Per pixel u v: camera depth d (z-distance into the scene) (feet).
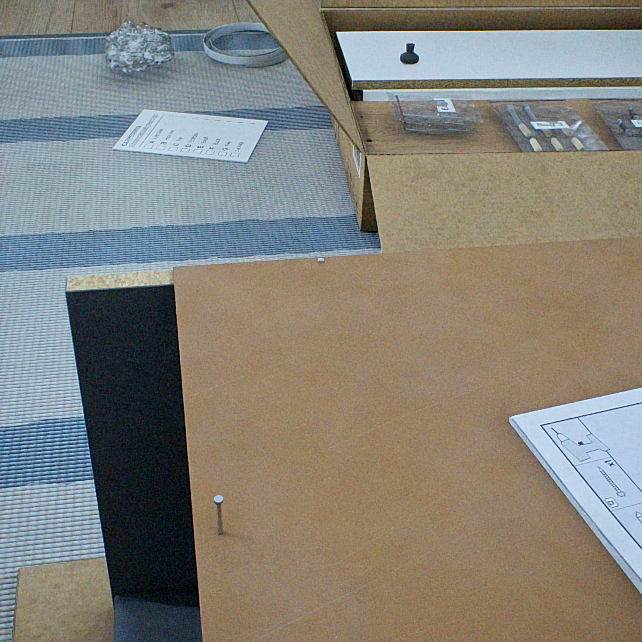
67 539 2.440
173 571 2.130
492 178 3.524
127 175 4.103
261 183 4.074
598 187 3.526
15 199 3.903
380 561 1.179
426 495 1.273
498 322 1.605
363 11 4.985
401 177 3.502
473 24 5.081
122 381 1.801
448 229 3.360
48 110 4.644
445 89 4.482
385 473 1.305
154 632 2.065
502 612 1.122
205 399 1.423
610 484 1.283
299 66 3.375
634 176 3.571
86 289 1.675
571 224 3.406
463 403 1.431
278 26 3.454
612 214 3.447
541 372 1.497
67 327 3.189
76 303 1.685
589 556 1.195
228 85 4.964
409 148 3.944
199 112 4.671
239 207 3.896
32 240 3.642
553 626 1.107
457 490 1.282
